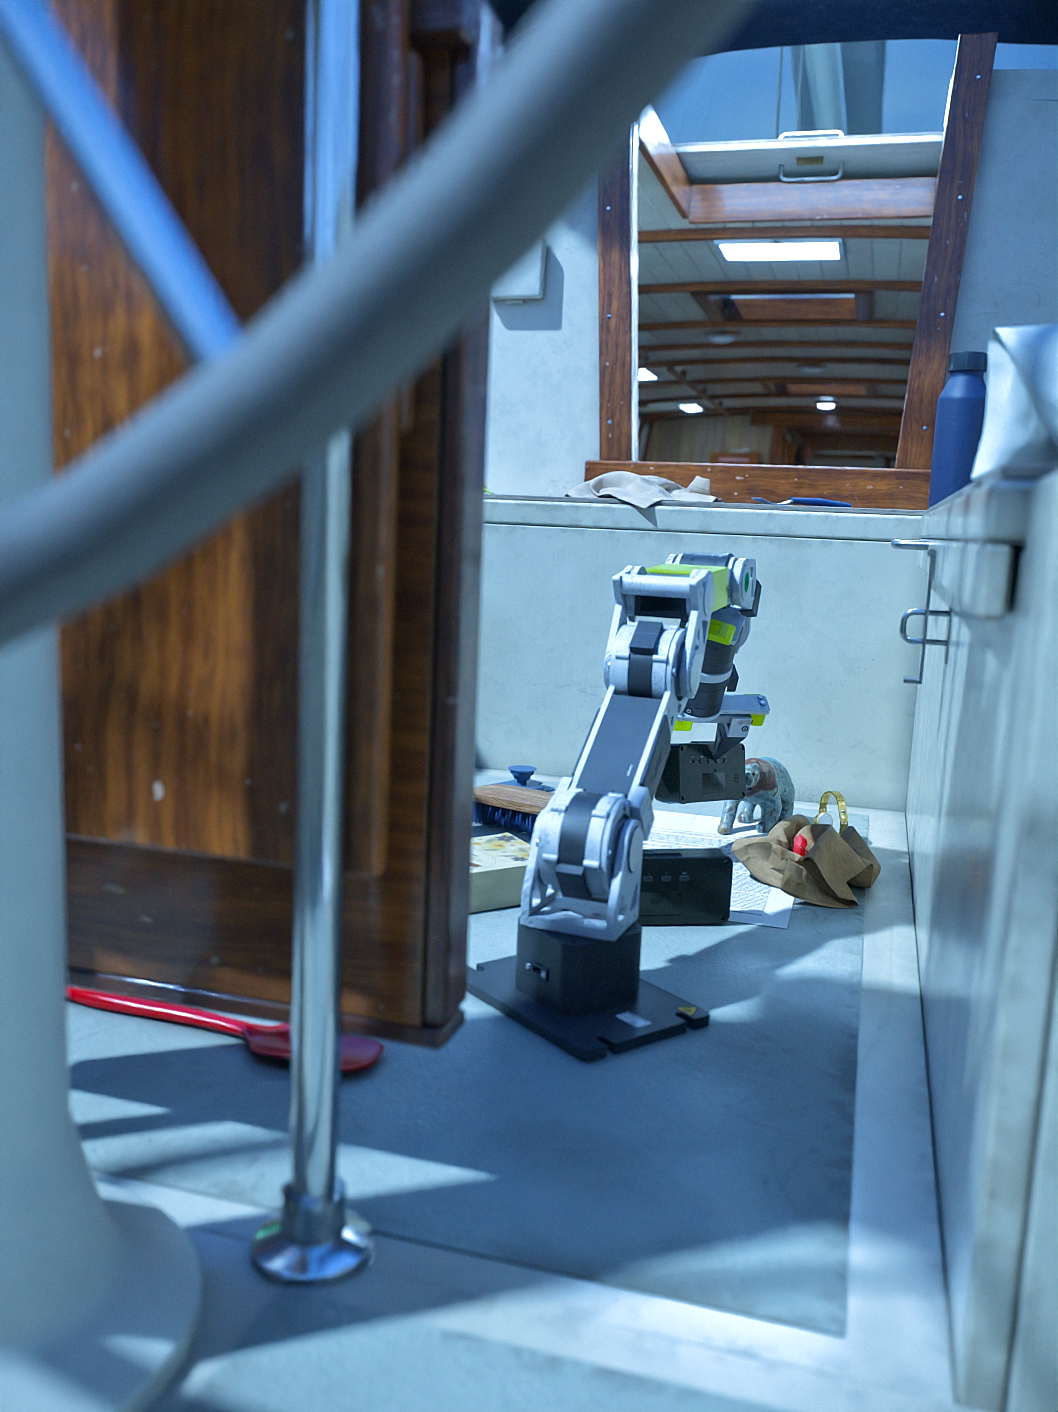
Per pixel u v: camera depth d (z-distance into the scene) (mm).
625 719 1016
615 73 216
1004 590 565
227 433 246
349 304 234
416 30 555
